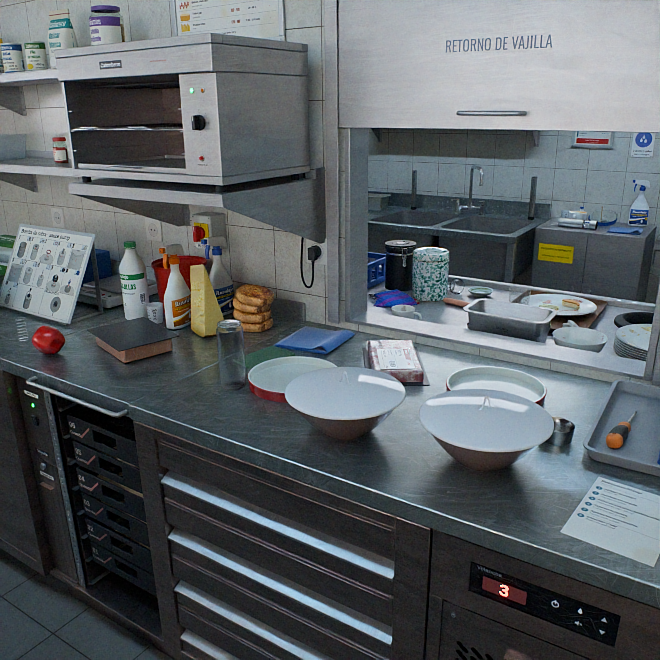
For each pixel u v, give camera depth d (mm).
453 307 2340
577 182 3968
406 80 1674
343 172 1888
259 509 1429
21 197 2837
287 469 1295
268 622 1496
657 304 1513
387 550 1220
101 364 1780
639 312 2196
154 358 1819
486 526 1075
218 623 1621
